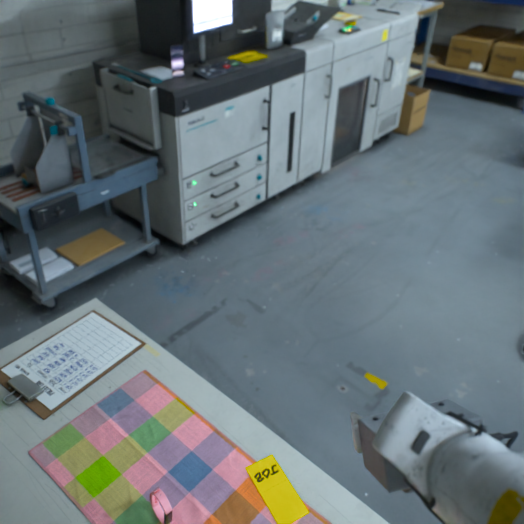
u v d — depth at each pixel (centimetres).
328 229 378.3
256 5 357.7
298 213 395.6
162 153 319.9
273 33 359.6
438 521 210.4
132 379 143.1
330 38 390.8
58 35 350.3
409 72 597.5
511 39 579.4
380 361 276.1
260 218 388.7
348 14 449.2
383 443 53.5
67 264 311.3
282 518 113.6
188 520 112.9
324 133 418.2
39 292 295.2
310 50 368.6
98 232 341.8
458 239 370.9
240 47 360.8
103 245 330.1
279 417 246.3
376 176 446.7
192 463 123.4
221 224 370.0
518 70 559.6
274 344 284.1
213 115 320.1
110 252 326.5
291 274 334.5
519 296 322.1
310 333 291.6
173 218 338.6
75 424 131.6
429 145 499.0
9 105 343.1
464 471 49.0
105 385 141.5
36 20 337.3
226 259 346.2
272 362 273.6
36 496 117.3
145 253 349.7
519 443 239.9
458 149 492.2
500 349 285.9
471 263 348.2
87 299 311.2
